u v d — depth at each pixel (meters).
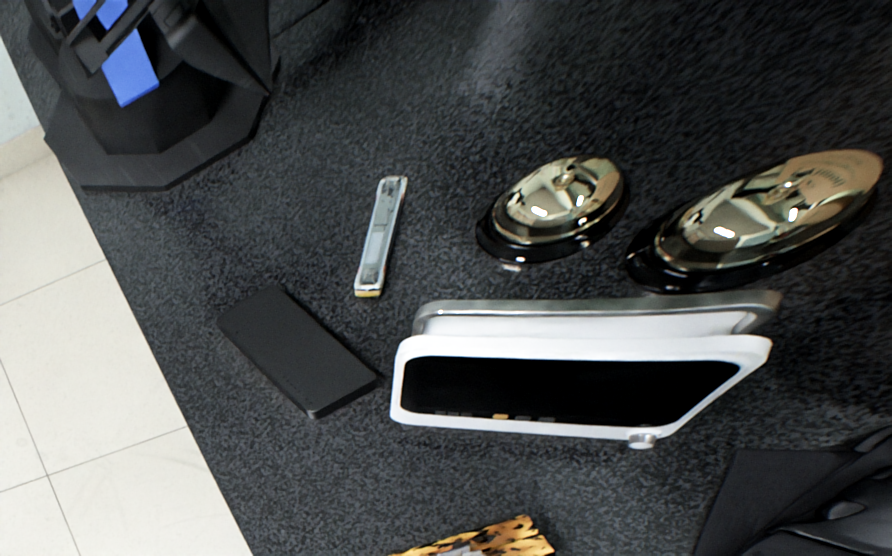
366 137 0.625
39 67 0.765
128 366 1.722
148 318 0.658
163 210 0.678
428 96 0.614
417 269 0.585
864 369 0.484
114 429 1.698
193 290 0.649
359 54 0.644
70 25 0.591
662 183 0.542
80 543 1.664
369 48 0.642
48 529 1.700
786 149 0.527
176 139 0.673
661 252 0.510
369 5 0.650
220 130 0.664
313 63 0.657
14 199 1.949
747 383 0.497
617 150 0.557
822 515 0.454
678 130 0.548
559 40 0.590
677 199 0.537
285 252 0.627
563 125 0.574
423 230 0.590
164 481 1.626
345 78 0.643
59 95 0.749
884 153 0.513
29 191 1.938
